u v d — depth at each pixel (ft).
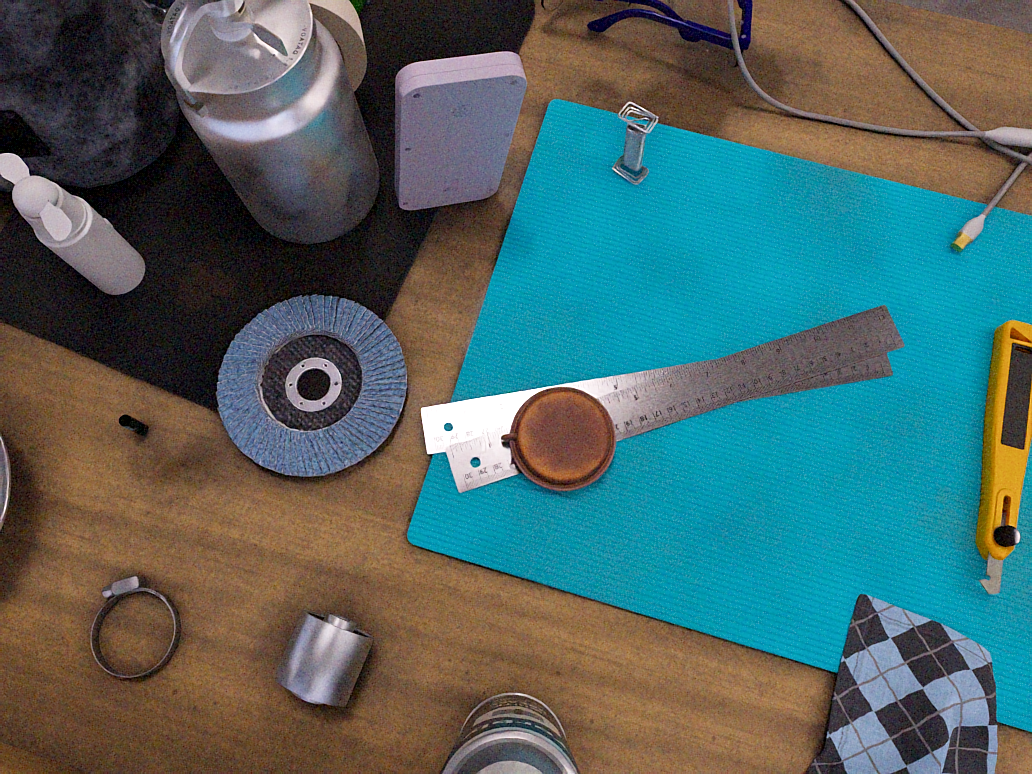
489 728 1.064
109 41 1.584
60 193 1.480
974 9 5.370
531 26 1.963
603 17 1.907
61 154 1.685
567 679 1.536
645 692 1.528
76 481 1.654
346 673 1.434
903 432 1.653
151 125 1.761
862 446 1.646
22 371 1.724
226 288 1.760
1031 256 1.762
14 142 1.670
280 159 1.459
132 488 1.649
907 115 1.881
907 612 1.546
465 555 1.591
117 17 1.595
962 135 1.834
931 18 1.958
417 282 1.773
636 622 1.564
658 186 1.820
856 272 1.755
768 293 1.744
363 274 1.766
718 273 1.758
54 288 1.764
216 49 1.327
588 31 1.957
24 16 1.419
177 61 1.273
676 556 1.587
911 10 1.965
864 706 1.498
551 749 1.033
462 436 1.656
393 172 1.838
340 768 1.496
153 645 1.561
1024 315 1.723
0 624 1.575
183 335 1.730
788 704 1.519
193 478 1.654
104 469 1.661
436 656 1.550
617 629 1.561
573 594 1.580
